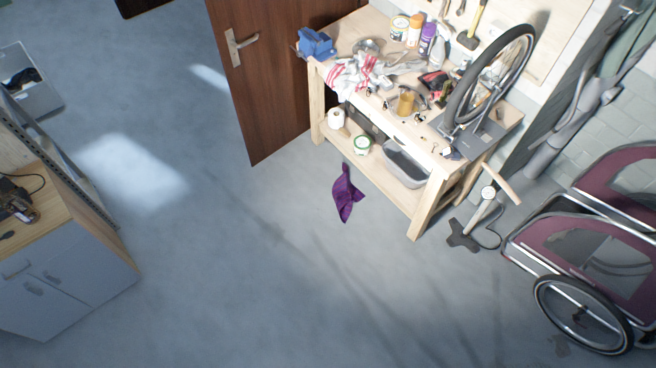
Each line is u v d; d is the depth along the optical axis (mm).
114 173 2829
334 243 2556
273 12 2042
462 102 1975
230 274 2451
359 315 2325
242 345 2241
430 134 1893
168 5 3805
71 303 2105
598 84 2064
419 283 2422
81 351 2224
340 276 2445
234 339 2257
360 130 2714
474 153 1817
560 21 1567
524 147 2353
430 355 2214
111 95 3211
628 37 1767
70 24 3663
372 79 2017
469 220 2640
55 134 3008
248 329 2285
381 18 2332
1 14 3738
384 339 2257
